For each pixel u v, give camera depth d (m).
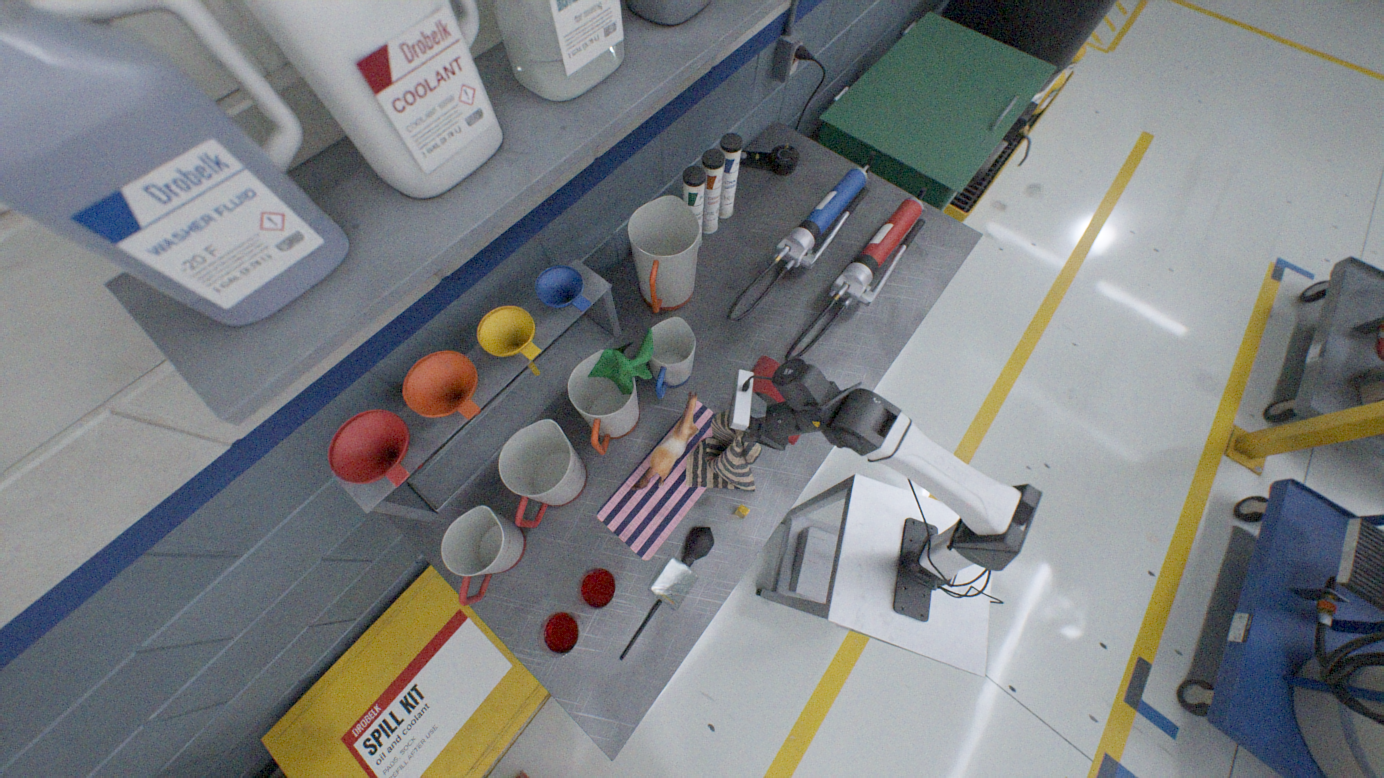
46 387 0.492
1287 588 1.600
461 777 1.220
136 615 0.746
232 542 0.811
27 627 0.624
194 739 1.063
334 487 0.930
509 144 0.569
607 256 1.221
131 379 0.548
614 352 0.929
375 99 0.420
